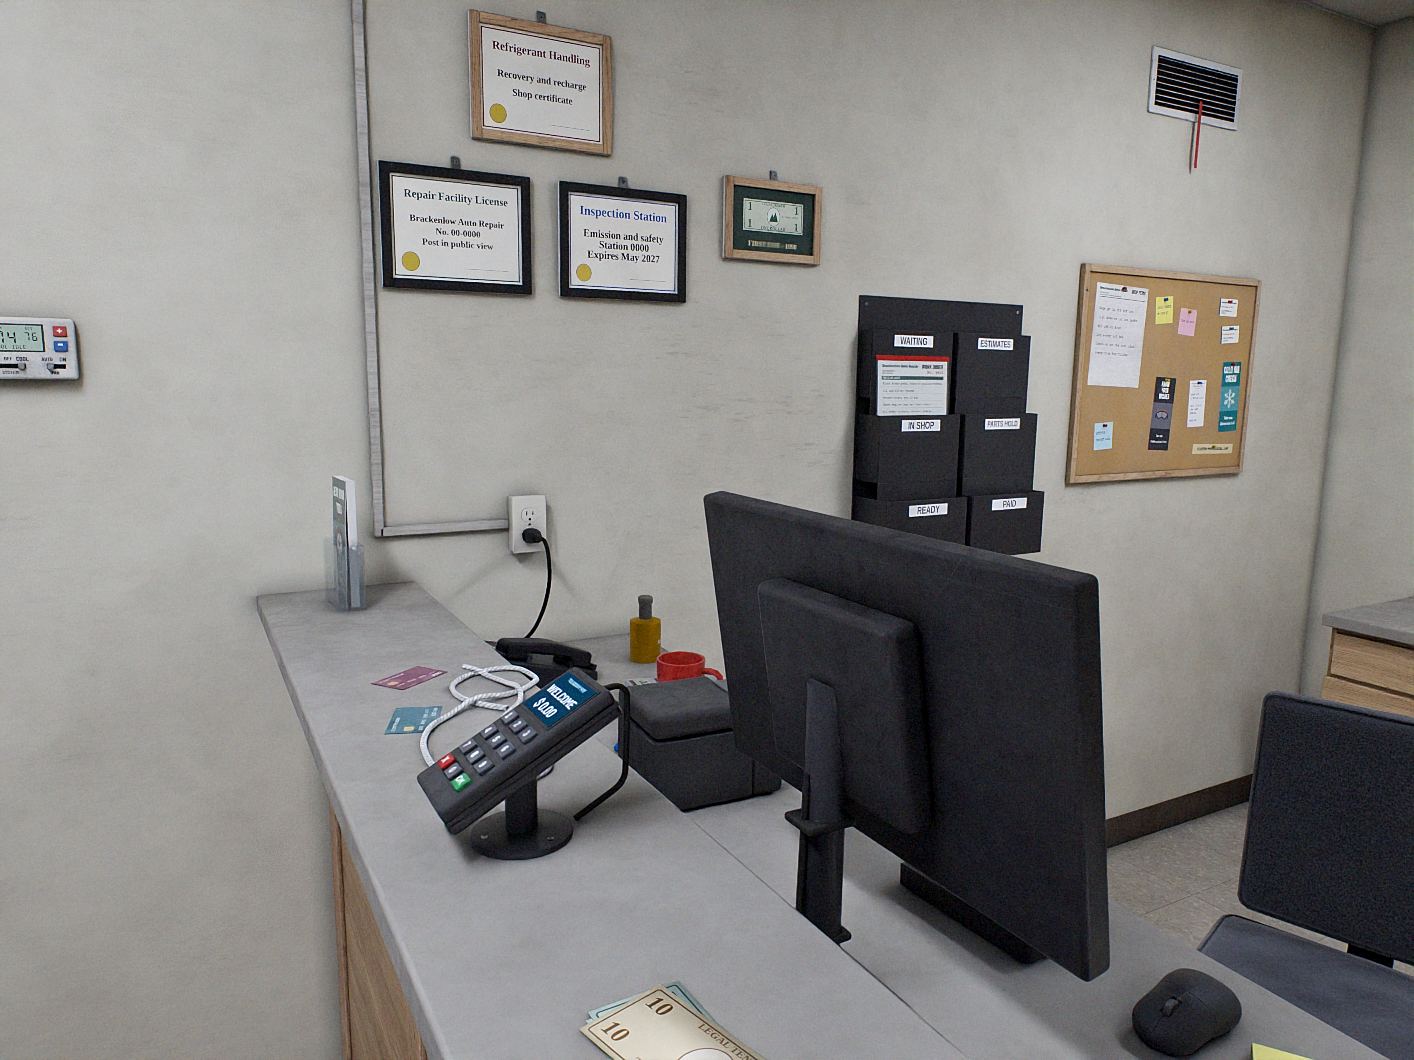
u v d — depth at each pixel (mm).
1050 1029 846
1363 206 3183
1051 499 2700
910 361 2323
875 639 753
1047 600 632
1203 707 3202
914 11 2237
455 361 1843
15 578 1553
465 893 755
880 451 2270
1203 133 2786
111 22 1508
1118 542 2868
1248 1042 833
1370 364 3197
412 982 651
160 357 1606
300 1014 1881
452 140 1781
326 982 1897
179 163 1579
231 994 1812
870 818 880
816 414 2269
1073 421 2677
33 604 1570
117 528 1611
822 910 855
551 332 1926
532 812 839
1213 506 3068
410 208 1757
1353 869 1725
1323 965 1681
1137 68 2617
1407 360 3101
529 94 1831
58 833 1635
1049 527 2713
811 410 2260
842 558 827
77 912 1666
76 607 1599
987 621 686
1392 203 3109
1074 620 618
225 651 1720
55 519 1567
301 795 1821
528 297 1893
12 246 1488
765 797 1300
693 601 2179
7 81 1456
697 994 636
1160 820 3170
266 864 1808
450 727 1103
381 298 1761
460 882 771
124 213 1552
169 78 1555
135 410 1599
